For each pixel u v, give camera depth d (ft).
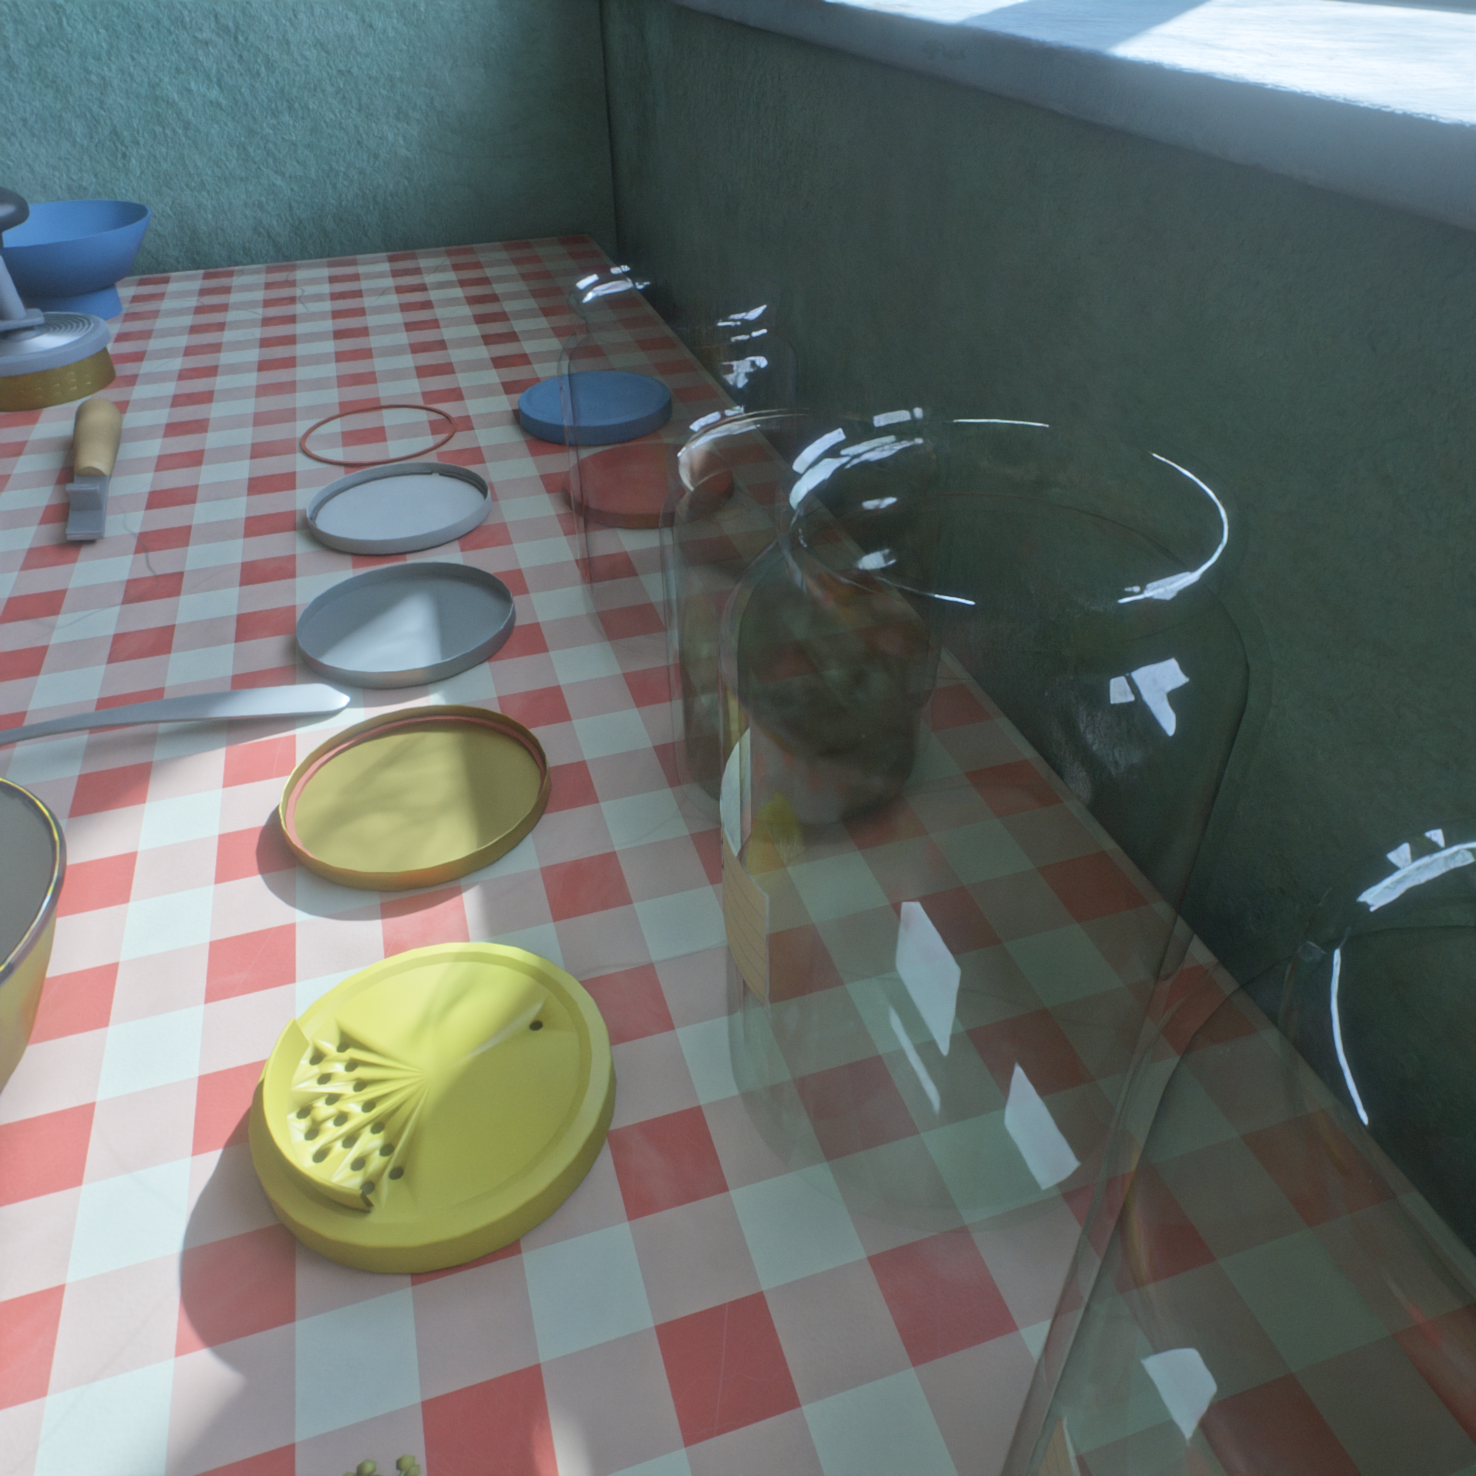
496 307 2.755
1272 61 0.983
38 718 1.402
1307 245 0.921
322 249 3.214
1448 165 0.750
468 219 3.282
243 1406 0.758
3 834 1.026
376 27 2.952
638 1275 0.824
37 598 1.645
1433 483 0.853
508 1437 0.740
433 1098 0.903
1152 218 1.095
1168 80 0.986
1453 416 0.825
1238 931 1.189
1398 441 0.875
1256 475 1.029
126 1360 0.783
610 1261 0.833
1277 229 0.948
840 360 1.924
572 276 2.963
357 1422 0.749
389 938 1.095
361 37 2.955
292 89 2.975
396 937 1.096
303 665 1.488
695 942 1.084
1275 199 0.944
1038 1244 0.837
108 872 1.177
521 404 2.118
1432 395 0.838
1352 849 1.008
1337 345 0.913
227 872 1.174
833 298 1.900
